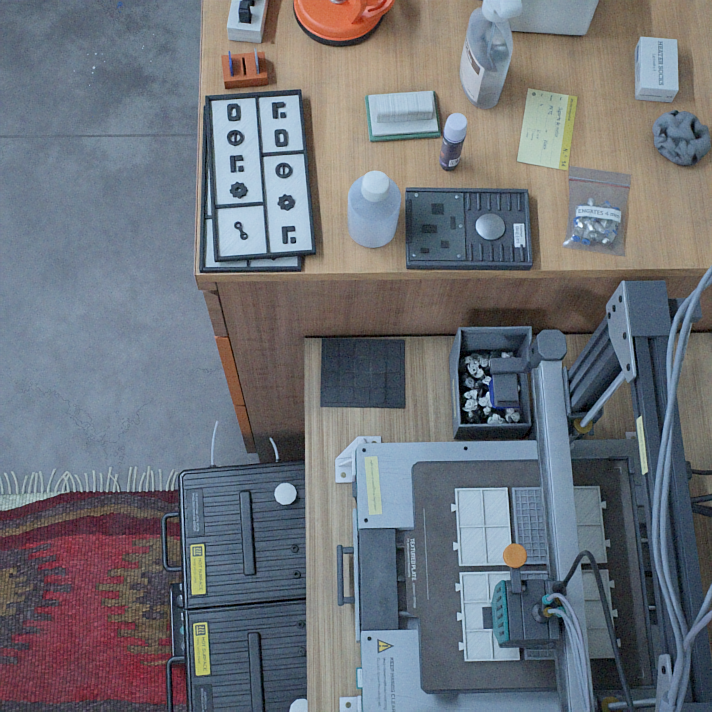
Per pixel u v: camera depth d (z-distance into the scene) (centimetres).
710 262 126.0
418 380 142.6
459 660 120.4
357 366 142.7
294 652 171.3
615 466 128.4
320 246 125.6
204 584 174.5
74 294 225.1
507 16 115.3
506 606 111.7
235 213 125.8
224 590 174.3
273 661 170.7
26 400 217.1
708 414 141.9
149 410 217.0
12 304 224.1
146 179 234.7
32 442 214.2
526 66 134.6
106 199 232.8
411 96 128.8
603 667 120.5
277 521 178.3
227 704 168.5
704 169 130.2
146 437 215.0
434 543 124.8
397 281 128.3
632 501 127.3
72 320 223.2
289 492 178.4
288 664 170.7
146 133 238.5
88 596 203.8
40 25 247.5
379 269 124.8
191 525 177.7
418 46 135.3
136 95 241.8
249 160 128.2
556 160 130.1
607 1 138.3
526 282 129.4
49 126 238.6
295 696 169.1
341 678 129.6
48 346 221.1
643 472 94.0
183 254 228.8
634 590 123.5
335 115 131.6
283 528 178.1
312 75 133.5
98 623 202.1
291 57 134.3
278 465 181.4
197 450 214.4
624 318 97.2
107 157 236.3
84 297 225.0
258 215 125.7
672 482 92.2
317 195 127.9
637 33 136.7
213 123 129.8
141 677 198.9
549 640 111.7
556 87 133.7
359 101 132.4
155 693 198.0
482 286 130.3
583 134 131.5
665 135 130.4
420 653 120.9
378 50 135.0
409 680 123.2
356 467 133.3
